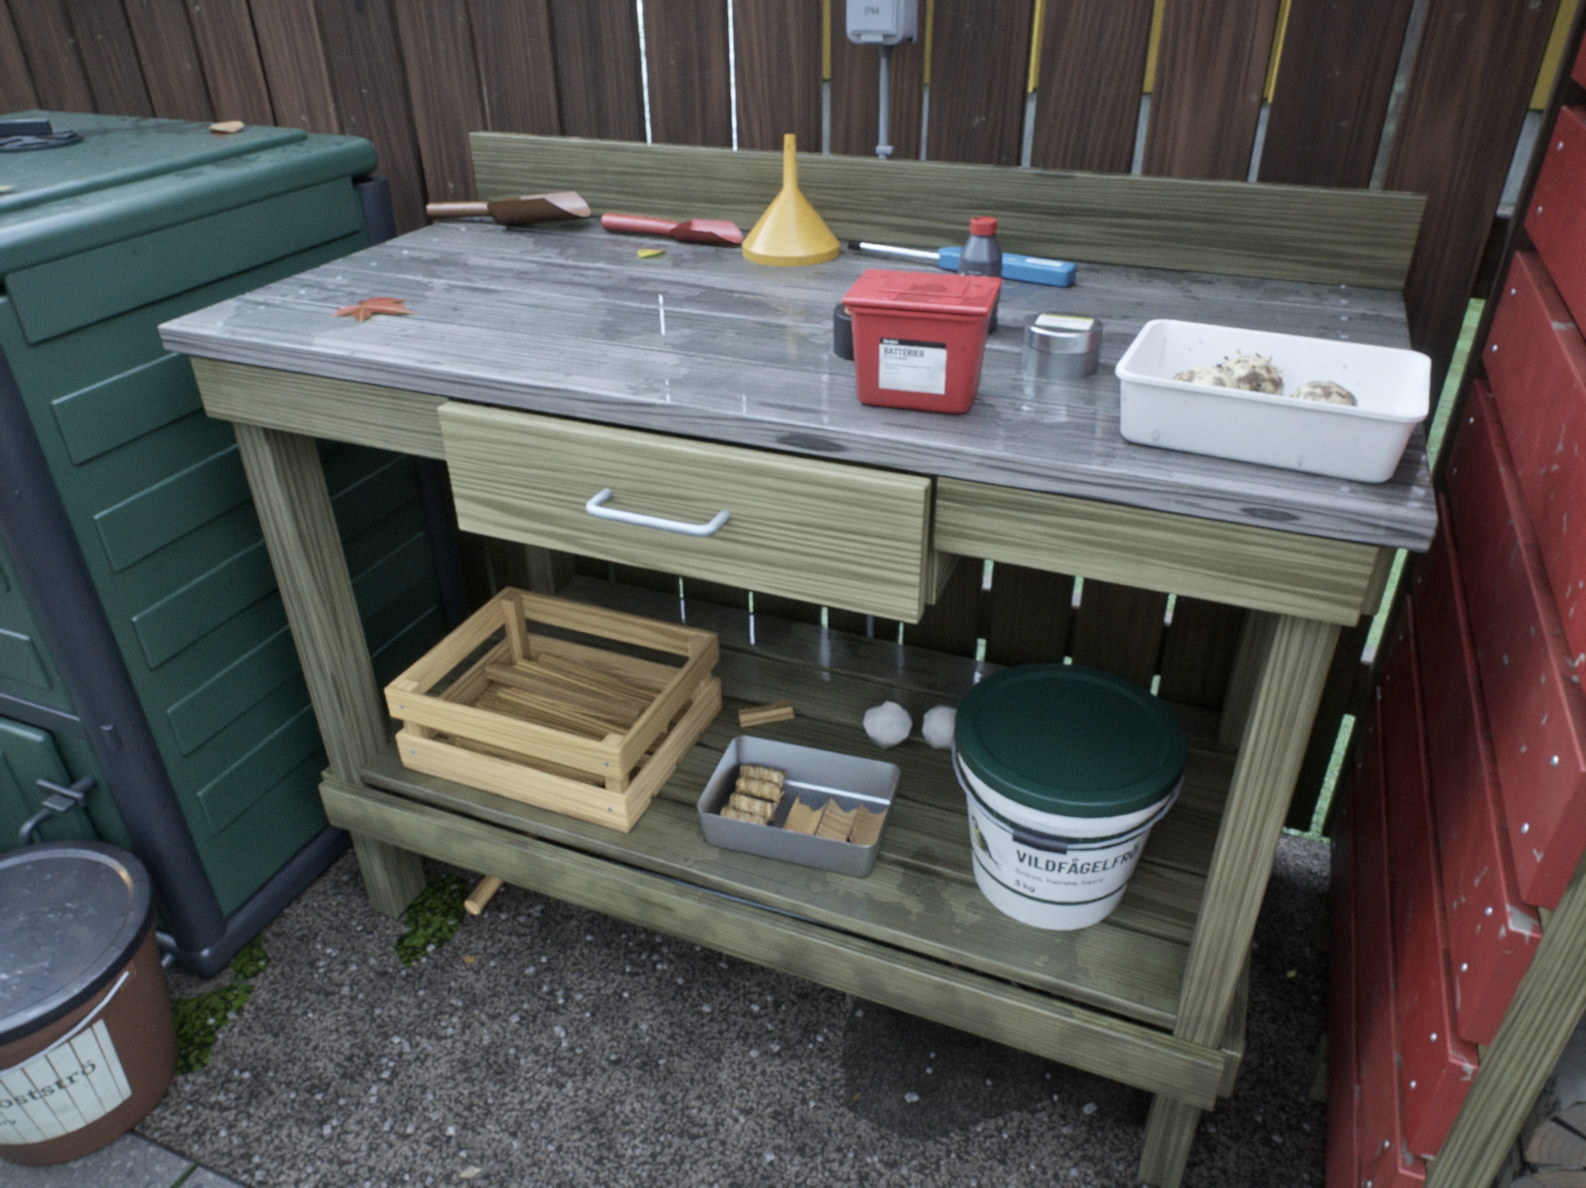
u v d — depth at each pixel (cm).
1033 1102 139.0
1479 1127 88.8
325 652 140.3
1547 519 88.6
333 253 151.3
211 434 138.6
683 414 99.2
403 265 137.9
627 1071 143.5
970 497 92.7
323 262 149.9
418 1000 153.0
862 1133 135.8
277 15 169.4
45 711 135.7
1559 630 83.8
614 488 103.9
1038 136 137.1
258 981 155.8
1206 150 130.9
